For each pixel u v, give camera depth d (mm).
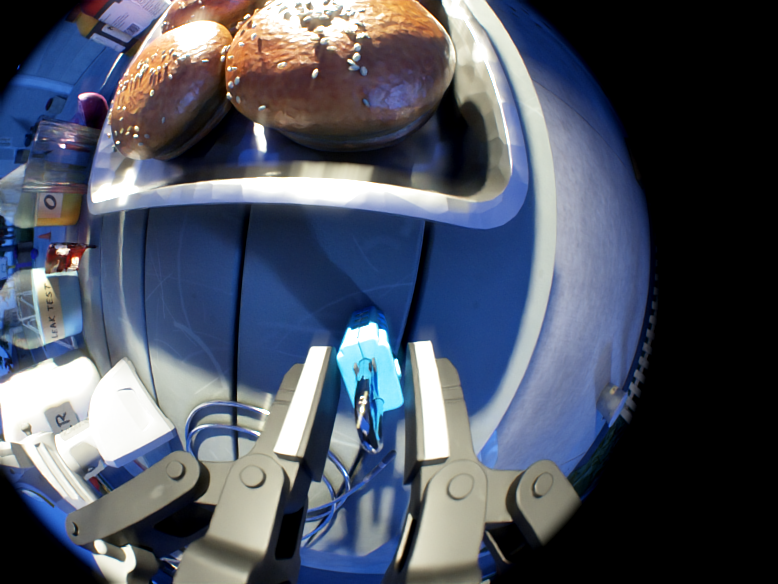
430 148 85
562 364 481
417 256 97
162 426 155
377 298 104
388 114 57
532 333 80
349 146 84
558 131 356
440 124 80
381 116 58
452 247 91
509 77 58
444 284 94
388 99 53
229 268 123
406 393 60
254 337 124
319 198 66
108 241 161
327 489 129
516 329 84
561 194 427
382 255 101
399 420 107
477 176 64
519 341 83
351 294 107
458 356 95
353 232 103
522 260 79
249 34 51
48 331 148
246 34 51
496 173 54
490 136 53
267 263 117
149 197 86
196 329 136
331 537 142
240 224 119
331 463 123
